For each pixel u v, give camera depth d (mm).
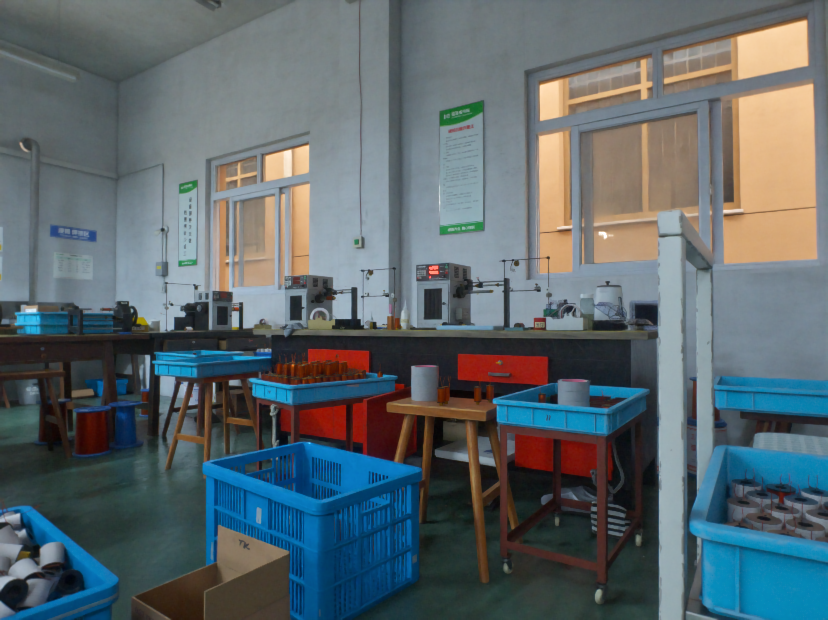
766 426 1685
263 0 4812
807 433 2749
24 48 5586
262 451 1845
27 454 3181
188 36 5409
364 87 4164
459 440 2579
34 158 5492
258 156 5147
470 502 2277
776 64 4244
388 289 4014
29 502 2320
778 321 2824
